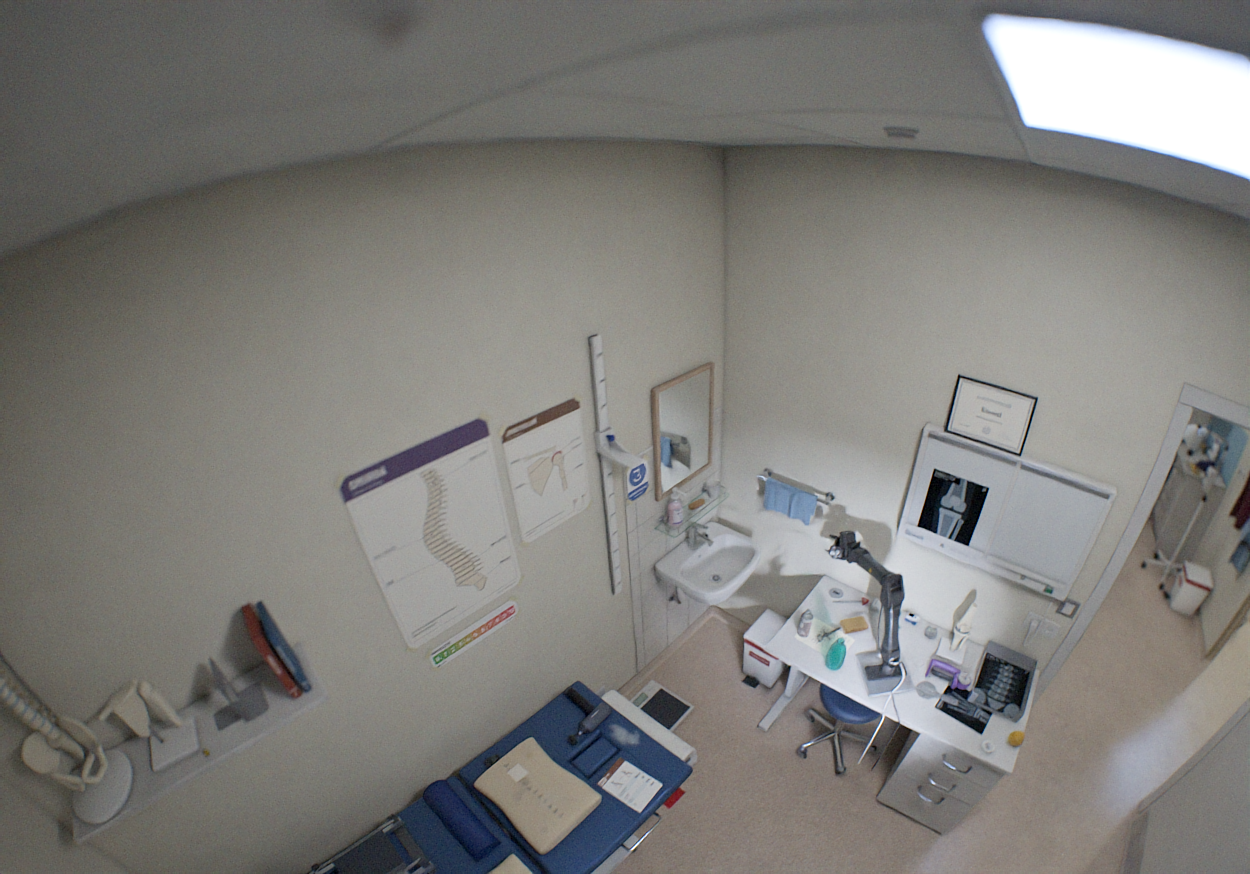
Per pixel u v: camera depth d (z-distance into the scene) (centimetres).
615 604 243.0
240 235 87.9
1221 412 101.2
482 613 179.6
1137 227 105.6
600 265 171.1
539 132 119.3
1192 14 12.3
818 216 184.6
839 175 171.3
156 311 78.6
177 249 78.0
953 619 207.5
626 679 276.1
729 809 213.4
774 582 281.5
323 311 109.1
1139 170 73.7
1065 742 206.5
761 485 261.4
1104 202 110.5
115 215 64.7
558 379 173.9
